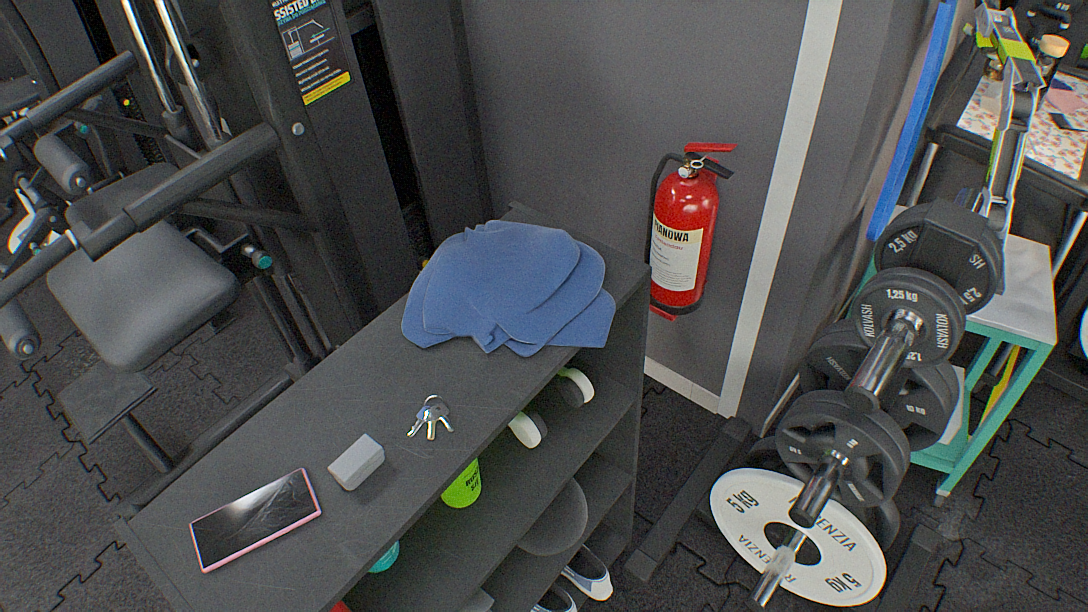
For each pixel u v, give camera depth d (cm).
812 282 161.2
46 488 211.8
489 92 193.6
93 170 275.1
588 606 179.9
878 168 165.4
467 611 125.1
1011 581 171.7
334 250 139.7
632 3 144.2
